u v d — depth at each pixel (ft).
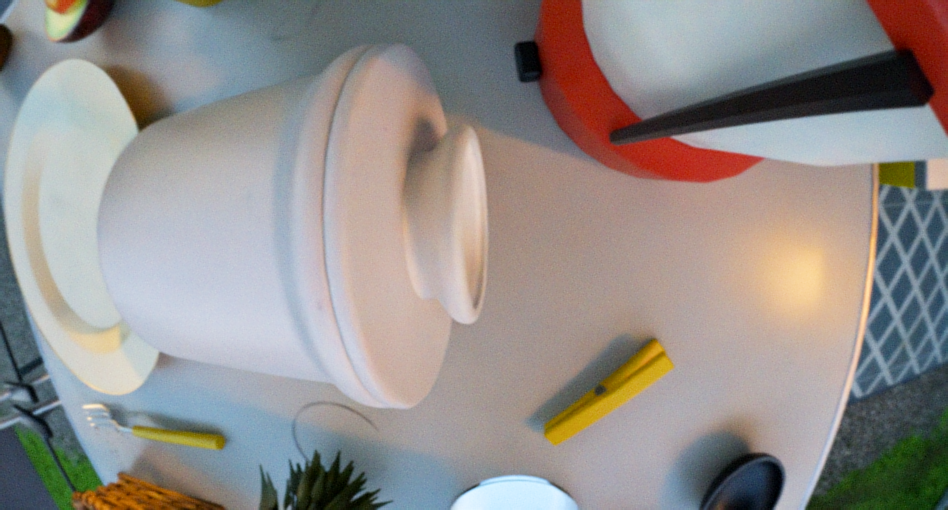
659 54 0.183
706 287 0.516
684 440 0.583
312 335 0.243
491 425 0.636
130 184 0.292
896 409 2.462
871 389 2.500
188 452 0.822
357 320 0.233
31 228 0.727
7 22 0.629
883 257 2.212
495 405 0.624
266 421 0.728
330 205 0.216
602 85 0.322
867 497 2.750
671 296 0.530
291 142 0.233
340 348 0.245
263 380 0.700
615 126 0.342
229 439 0.770
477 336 0.599
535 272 0.559
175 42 0.562
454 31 0.493
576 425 0.568
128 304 0.314
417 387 0.354
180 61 0.569
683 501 0.616
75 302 0.767
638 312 0.546
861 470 2.709
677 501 0.618
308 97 0.241
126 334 0.695
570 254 0.544
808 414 0.525
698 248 0.506
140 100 0.603
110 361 0.726
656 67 0.199
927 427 2.363
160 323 0.315
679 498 0.616
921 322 2.188
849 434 2.672
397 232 0.303
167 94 0.590
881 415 2.529
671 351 0.550
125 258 0.292
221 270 0.263
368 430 0.683
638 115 0.316
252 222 0.249
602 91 0.326
